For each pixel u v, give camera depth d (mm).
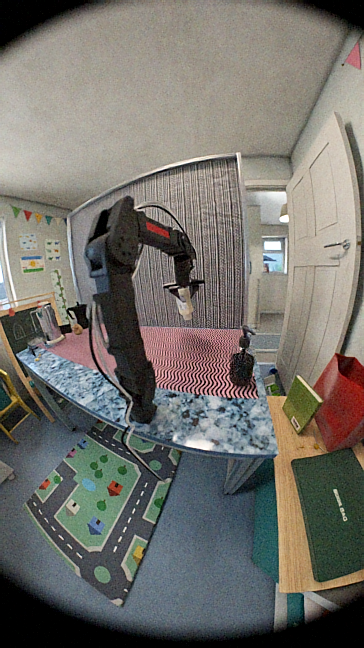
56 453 501
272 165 833
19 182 490
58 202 1043
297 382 455
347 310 450
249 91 266
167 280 750
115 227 154
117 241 162
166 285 509
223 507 358
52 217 1094
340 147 233
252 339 2164
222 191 538
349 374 412
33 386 659
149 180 579
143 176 562
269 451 175
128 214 170
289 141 581
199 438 222
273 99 283
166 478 515
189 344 613
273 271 3216
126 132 523
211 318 763
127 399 247
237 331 712
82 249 815
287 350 1160
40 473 330
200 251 662
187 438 223
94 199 654
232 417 263
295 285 1022
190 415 277
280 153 738
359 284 431
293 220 896
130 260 190
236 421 252
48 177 635
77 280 917
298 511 147
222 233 610
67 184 838
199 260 677
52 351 541
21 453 375
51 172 602
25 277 938
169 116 458
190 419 267
